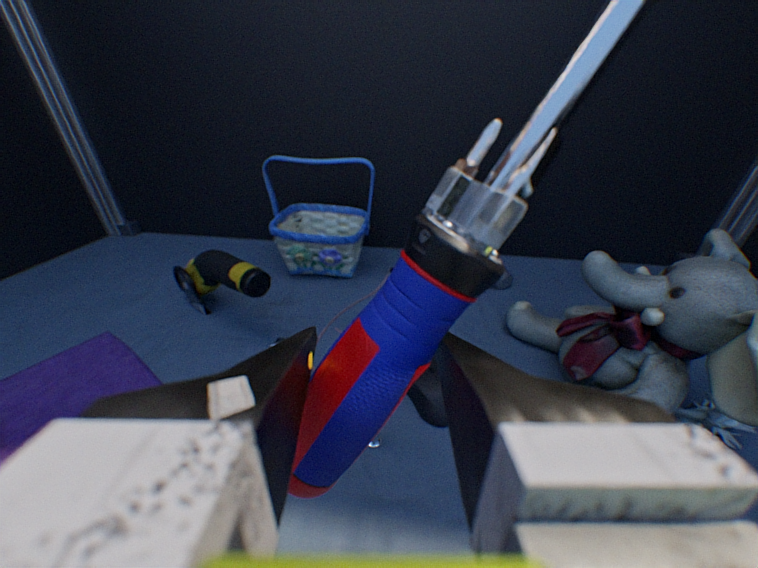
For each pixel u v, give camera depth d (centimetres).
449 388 9.2
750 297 25.1
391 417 35.3
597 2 48.6
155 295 57.8
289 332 48.5
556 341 42.5
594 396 6.6
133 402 6.4
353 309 54.0
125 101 68.1
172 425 5.5
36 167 67.0
